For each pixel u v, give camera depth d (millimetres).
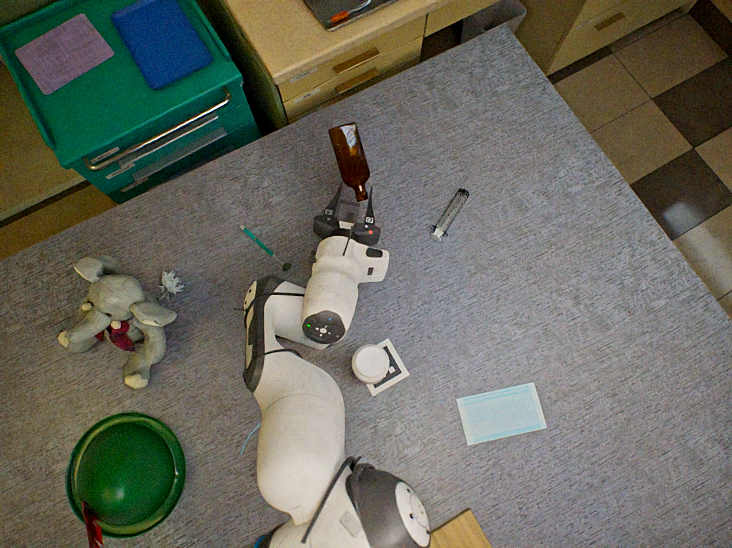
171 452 953
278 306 770
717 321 1036
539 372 1004
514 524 926
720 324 1035
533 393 990
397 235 1086
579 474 951
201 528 920
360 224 867
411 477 947
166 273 1025
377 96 1185
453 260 1070
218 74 1231
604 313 1040
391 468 952
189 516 926
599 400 990
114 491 814
